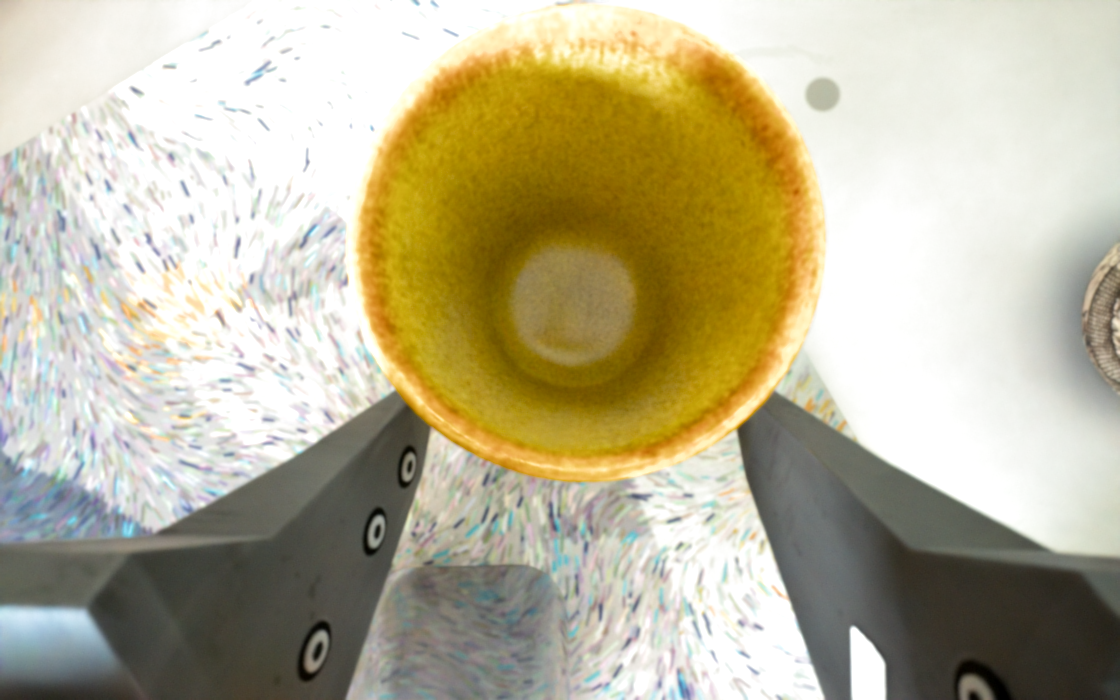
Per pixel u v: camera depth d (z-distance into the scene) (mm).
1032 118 205
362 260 100
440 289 143
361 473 96
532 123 130
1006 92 205
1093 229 204
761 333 107
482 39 99
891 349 205
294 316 211
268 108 212
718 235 136
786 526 101
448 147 119
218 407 212
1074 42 205
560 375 197
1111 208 203
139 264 213
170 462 212
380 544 104
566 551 207
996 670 58
